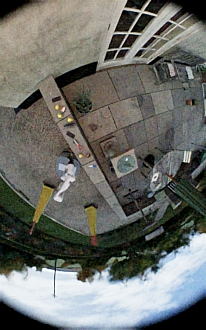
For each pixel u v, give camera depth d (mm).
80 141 1180
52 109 907
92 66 886
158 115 1700
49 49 310
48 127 1380
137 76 1225
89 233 4091
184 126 1963
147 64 1064
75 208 2572
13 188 1789
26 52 212
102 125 1647
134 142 1937
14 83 432
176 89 1377
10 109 996
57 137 1503
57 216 2716
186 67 716
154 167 1465
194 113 1780
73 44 362
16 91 558
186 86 1311
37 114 1219
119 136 1812
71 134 1103
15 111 1050
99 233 4262
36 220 1087
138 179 2553
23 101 841
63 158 1412
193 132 2156
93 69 984
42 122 1311
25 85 583
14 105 756
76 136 1138
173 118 1785
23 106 956
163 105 1588
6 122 1078
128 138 1866
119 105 1504
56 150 1613
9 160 1447
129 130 1783
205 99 1442
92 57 665
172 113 1711
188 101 1488
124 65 1086
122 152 1034
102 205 2703
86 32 253
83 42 371
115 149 1386
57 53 403
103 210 2880
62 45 328
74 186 2109
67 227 3262
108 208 2867
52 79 715
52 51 350
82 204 2512
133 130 1796
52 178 1892
